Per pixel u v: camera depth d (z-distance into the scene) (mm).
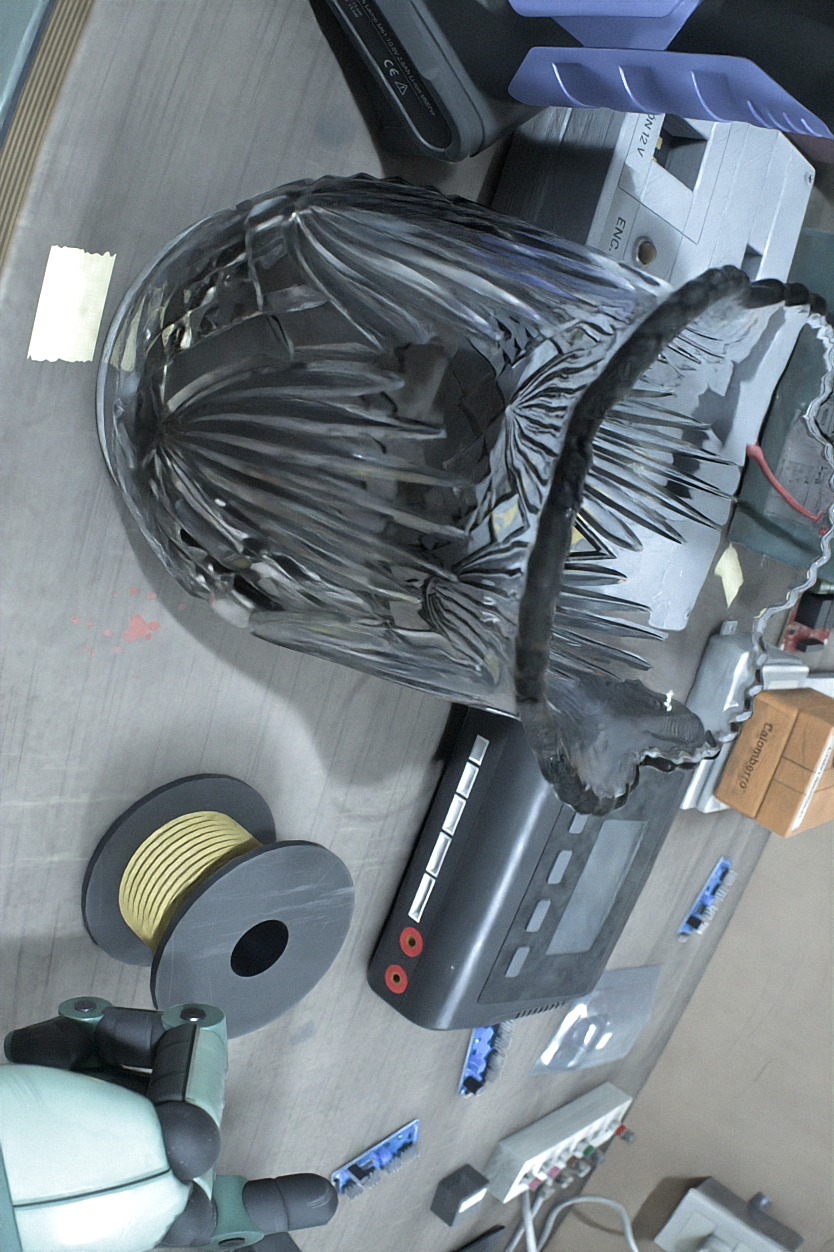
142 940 314
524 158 302
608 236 289
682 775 416
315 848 302
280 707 338
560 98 227
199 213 251
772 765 488
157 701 302
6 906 290
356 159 276
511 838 381
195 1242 179
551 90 225
